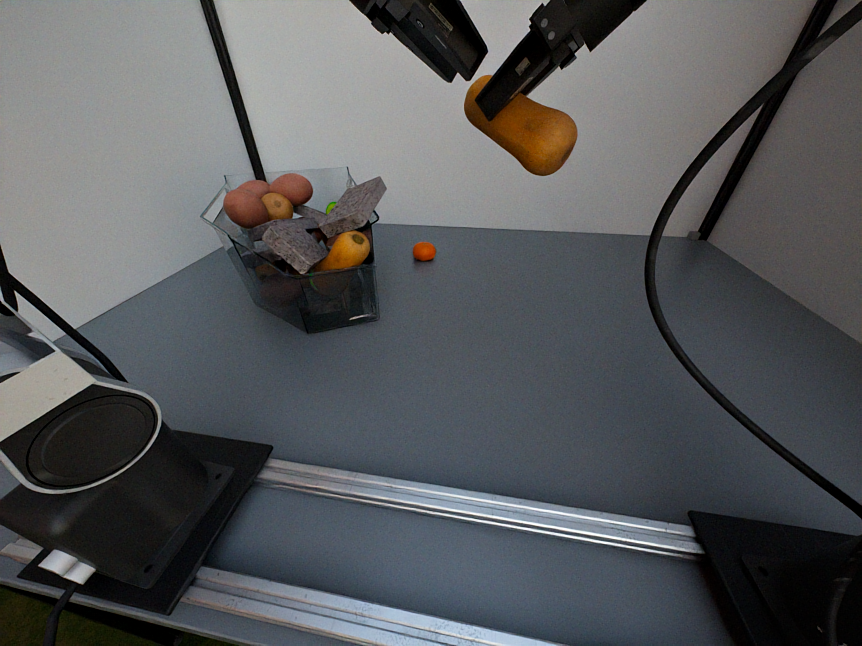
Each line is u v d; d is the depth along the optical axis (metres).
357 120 0.788
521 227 0.878
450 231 0.877
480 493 0.277
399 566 0.251
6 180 0.430
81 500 0.191
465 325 0.516
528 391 0.399
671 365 0.434
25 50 0.437
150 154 0.612
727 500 0.289
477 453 0.330
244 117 0.814
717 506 0.285
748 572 0.223
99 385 0.175
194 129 0.699
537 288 0.612
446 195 0.860
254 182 0.592
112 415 0.182
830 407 0.374
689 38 0.611
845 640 0.177
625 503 0.288
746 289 0.600
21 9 0.430
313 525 0.276
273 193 0.559
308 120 0.807
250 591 0.227
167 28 0.623
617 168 0.758
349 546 0.263
